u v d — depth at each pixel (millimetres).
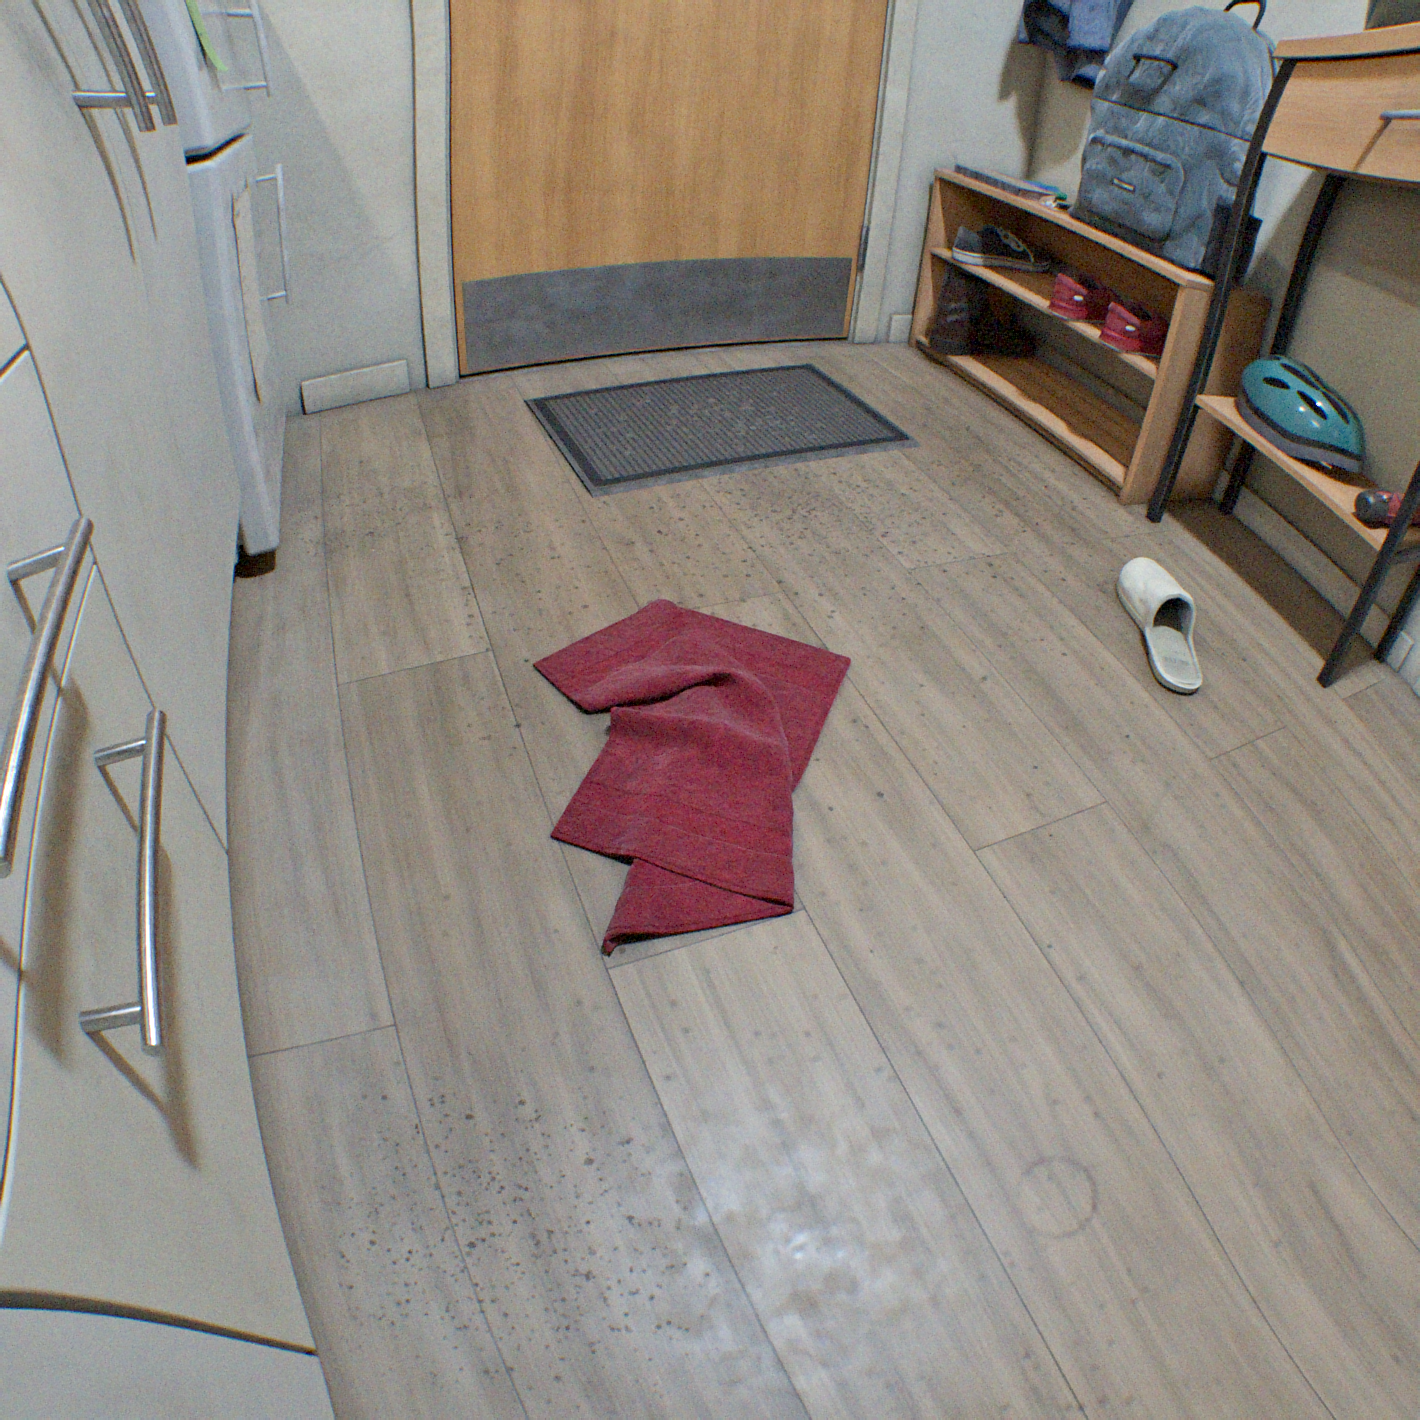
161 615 559
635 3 1133
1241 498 1436
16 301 303
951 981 763
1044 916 816
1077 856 871
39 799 298
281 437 1289
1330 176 960
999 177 1462
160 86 464
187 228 683
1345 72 758
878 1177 631
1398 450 1053
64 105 385
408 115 1159
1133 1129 655
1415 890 842
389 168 1224
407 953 748
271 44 974
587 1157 632
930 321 1839
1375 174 759
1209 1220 581
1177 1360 492
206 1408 241
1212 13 919
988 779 940
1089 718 1021
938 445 1507
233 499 933
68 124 385
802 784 920
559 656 1029
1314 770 985
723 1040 713
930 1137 656
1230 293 1141
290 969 721
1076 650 1114
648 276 1586
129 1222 248
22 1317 178
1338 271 1036
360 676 994
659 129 1355
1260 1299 520
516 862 827
